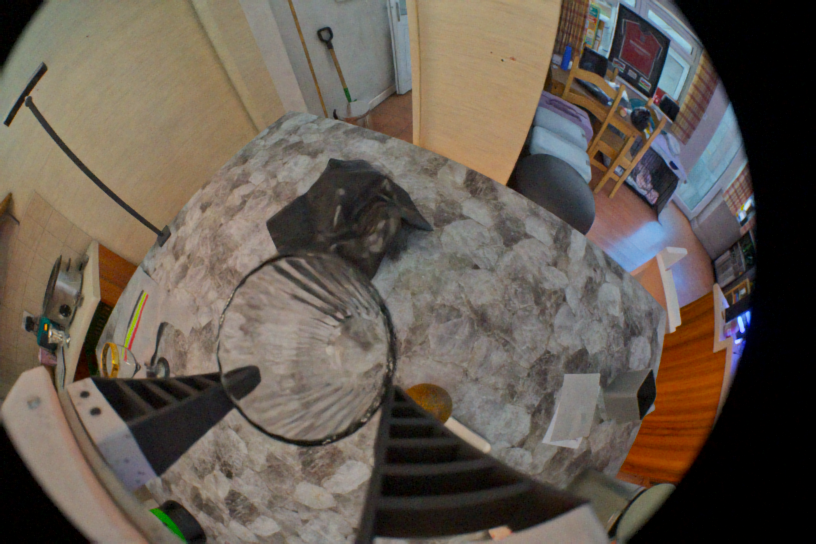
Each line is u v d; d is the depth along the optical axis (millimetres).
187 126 895
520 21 211
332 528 184
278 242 440
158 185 907
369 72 1802
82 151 437
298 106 1280
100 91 382
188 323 416
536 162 612
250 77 912
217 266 478
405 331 350
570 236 360
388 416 53
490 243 393
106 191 344
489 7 224
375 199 437
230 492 223
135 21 306
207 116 963
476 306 346
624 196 1145
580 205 501
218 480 237
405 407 58
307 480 244
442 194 463
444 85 456
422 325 350
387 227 378
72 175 428
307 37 1127
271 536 166
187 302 446
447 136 586
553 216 389
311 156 596
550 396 239
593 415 183
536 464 181
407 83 2130
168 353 389
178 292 465
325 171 490
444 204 450
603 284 293
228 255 487
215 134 1066
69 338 371
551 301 315
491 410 259
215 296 441
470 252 393
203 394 54
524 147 776
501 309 334
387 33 1638
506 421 243
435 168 501
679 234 724
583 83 812
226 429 298
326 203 472
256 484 238
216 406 57
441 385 298
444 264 392
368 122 1501
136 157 725
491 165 562
